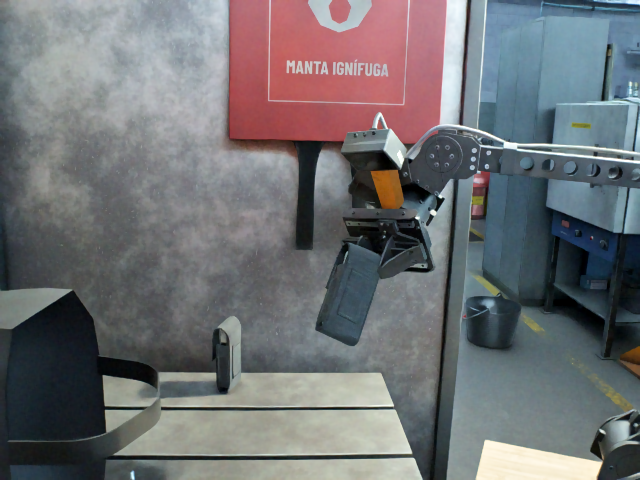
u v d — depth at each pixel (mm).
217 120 1066
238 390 1039
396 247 774
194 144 1072
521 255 4192
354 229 819
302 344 1168
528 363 3274
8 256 1094
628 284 3730
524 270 4186
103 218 1090
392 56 1010
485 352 3412
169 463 819
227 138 1074
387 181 781
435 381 1204
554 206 3869
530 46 4059
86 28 1018
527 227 4119
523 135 4177
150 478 783
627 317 3407
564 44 3865
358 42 1001
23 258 1097
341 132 1033
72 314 696
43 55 1022
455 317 1162
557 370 3190
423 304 1166
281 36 991
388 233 771
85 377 731
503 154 782
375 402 1010
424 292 1161
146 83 1044
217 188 1092
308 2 982
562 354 3405
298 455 852
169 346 1152
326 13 988
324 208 1113
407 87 1023
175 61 1039
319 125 1028
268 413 964
